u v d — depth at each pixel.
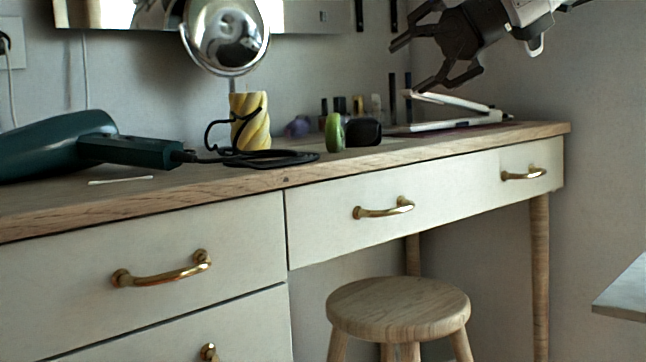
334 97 1.289
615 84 1.189
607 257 1.246
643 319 0.622
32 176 0.791
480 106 1.215
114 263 0.627
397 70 1.565
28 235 0.559
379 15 1.508
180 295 0.680
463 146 1.002
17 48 0.954
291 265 0.785
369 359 1.557
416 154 0.923
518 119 1.366
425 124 1.128
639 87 1.153
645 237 1.180
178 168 0.830
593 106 1.229
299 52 1.344
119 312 0.634
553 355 1.373
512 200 1.134
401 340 1.019
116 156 0.792
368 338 1.036
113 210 0.611
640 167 1.172
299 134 1.223
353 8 1.447
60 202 0.602
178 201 0.658
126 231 0.634
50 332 0.588
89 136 0.818
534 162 1.179
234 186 0.705
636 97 1.160
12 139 0.766
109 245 0.623
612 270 1.241
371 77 1.502
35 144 0.780
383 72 1.530
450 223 1.555
